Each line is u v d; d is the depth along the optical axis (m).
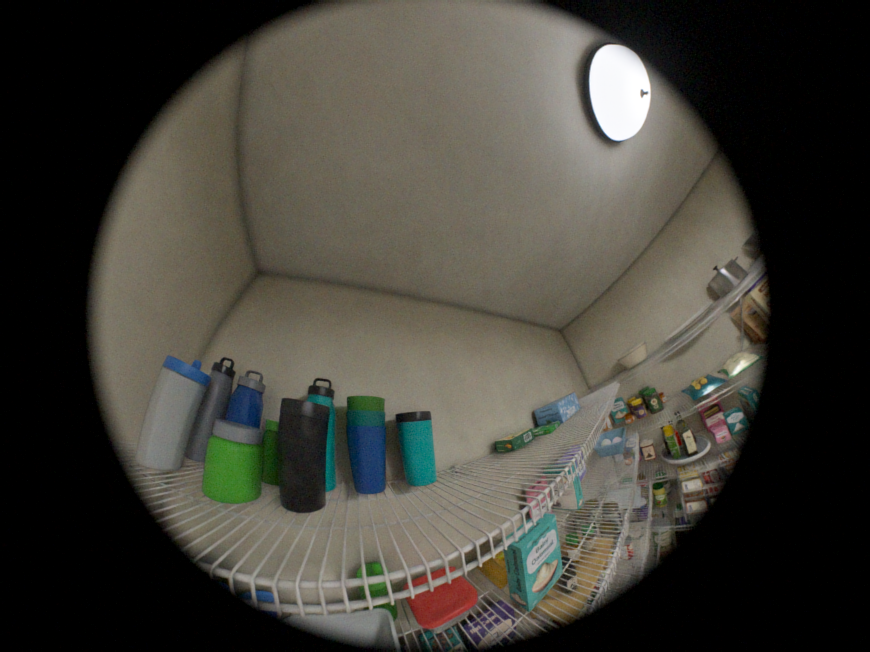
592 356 0.897
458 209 0.411
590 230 0.445
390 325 0.547
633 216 0.328
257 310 0.349
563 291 0.780
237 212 0.216
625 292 0.671
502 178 0.329
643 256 0.500
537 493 0.249
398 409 0.378
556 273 0.656
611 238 0.461
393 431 0.334
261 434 0.122
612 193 0.282
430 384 0.463
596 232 0.448
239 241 0.270
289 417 0.143
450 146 0.259
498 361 0.641
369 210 0.379
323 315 0.460
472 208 0.410
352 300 0.548
